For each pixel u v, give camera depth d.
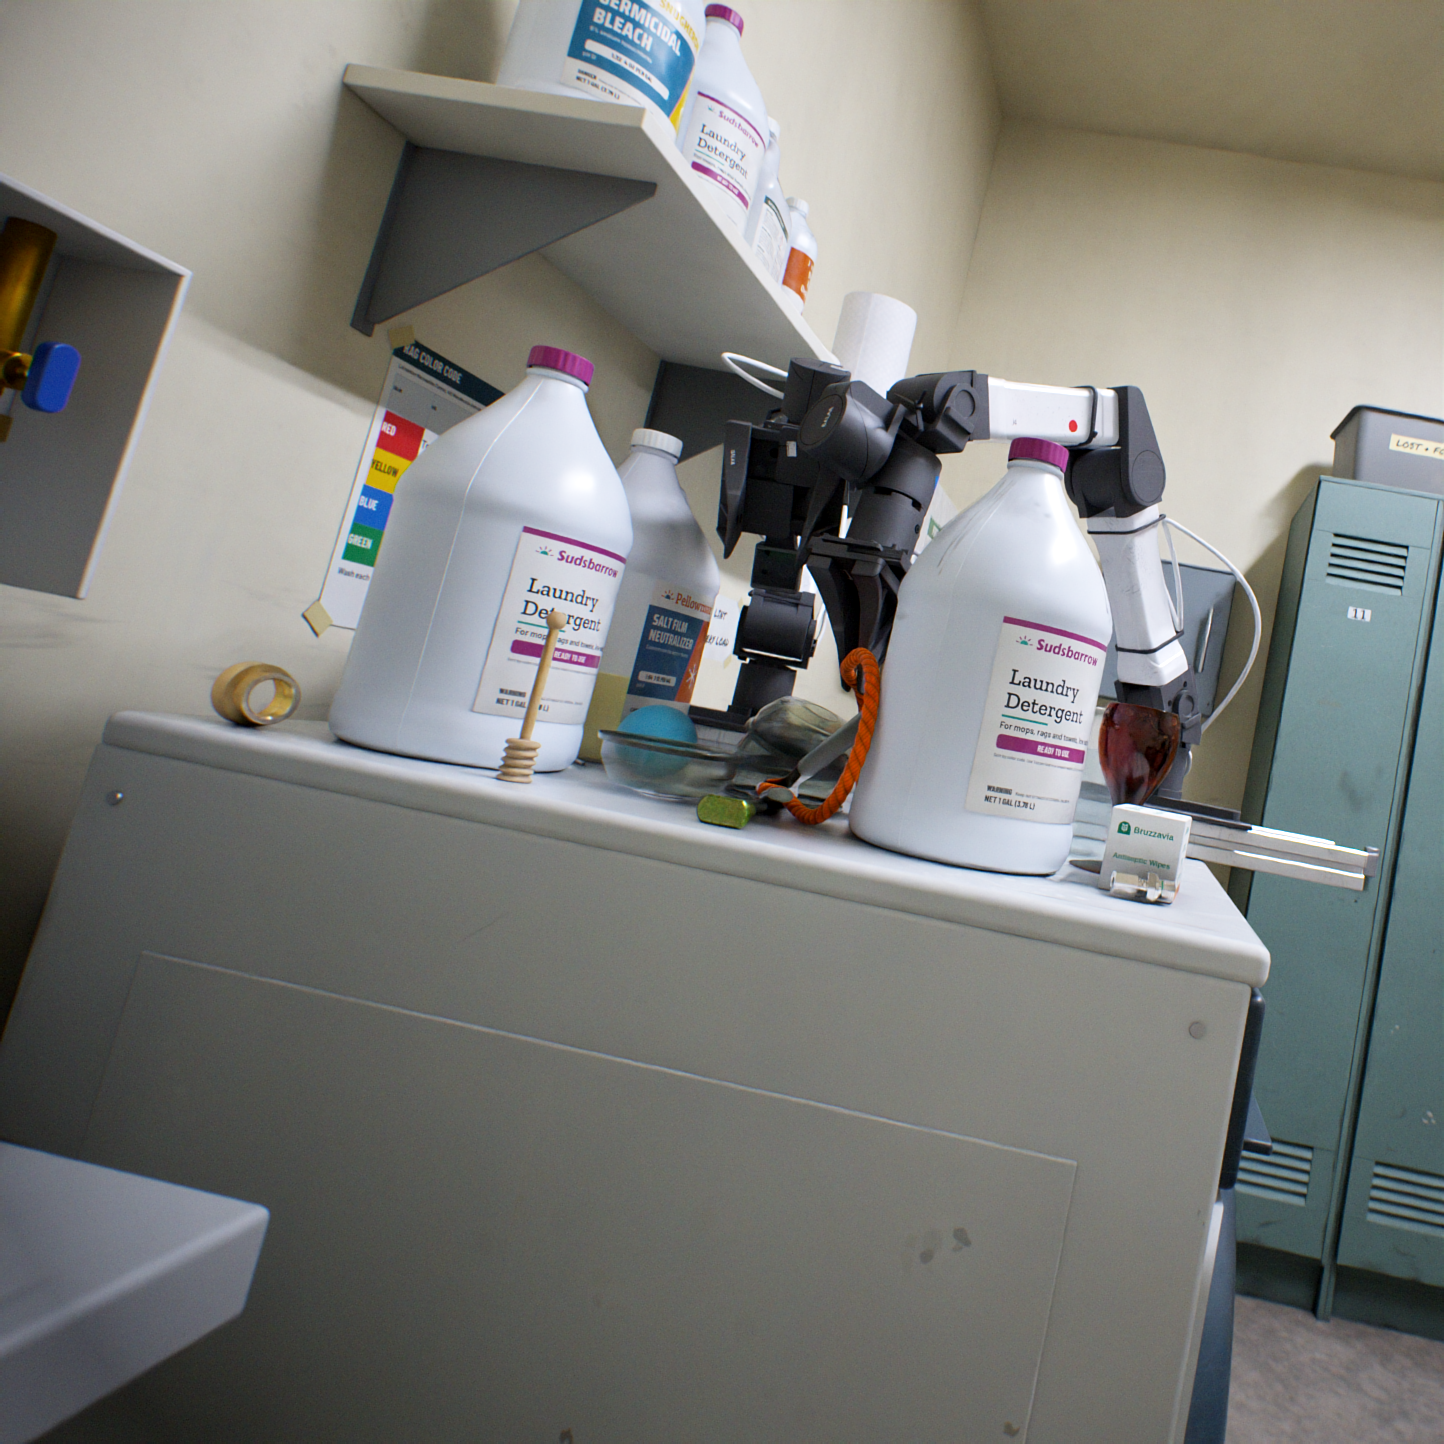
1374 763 2.349
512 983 0.591
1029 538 0.700
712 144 1.108
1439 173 2.982
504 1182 0.574
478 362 1.085
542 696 0.709
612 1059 0.580
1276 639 2.713
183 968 0.601
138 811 0.618
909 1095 0.570
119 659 0.768
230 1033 0.594
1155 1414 0.541
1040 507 0.725
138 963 0.603
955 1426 0.543
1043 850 0.682
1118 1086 0.565
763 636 1.147
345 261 0.899
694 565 0.941
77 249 0.655
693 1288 0.560
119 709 0.775
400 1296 0.568
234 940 0.603
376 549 0.993
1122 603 1.127
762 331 1.258
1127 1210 0.556
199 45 0.743
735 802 0.637
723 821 0.634
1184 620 2.797
